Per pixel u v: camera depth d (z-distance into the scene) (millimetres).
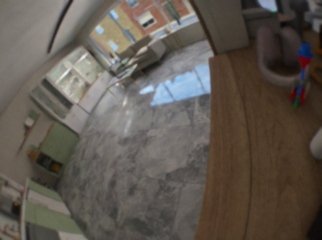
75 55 3436
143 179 1164
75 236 768
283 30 167
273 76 200
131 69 2455
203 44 2429
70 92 3321
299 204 84
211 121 297
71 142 2769
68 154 2677
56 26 1502
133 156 1447
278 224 90
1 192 623
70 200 1576
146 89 2396
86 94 3510
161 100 1861
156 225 787
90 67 4002
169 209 841
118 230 879
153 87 2284
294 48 156
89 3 1715
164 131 1431
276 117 200
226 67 389
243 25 330
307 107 154
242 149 213
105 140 2071
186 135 1231
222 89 339
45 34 1374
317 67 152
